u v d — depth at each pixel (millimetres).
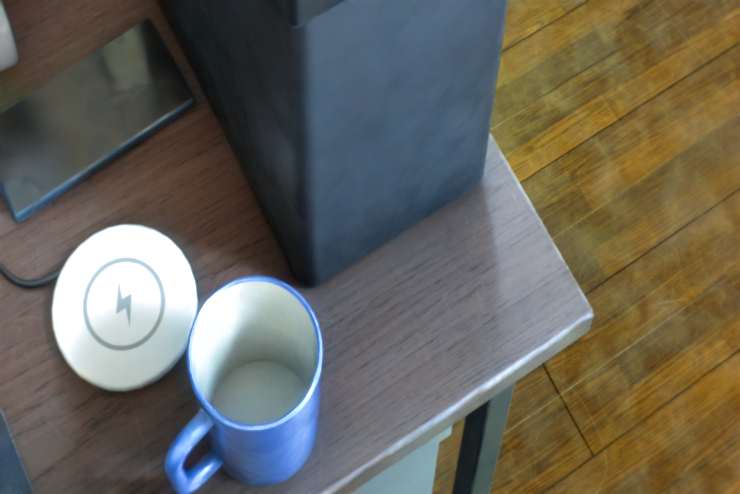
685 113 1868
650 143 1849
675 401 1708
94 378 918
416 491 1141
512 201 984
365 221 922
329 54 760
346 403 923
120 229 961
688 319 1751
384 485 1083
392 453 913
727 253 1788
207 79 978
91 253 953
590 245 1789
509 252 968
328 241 912
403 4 767
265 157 900
